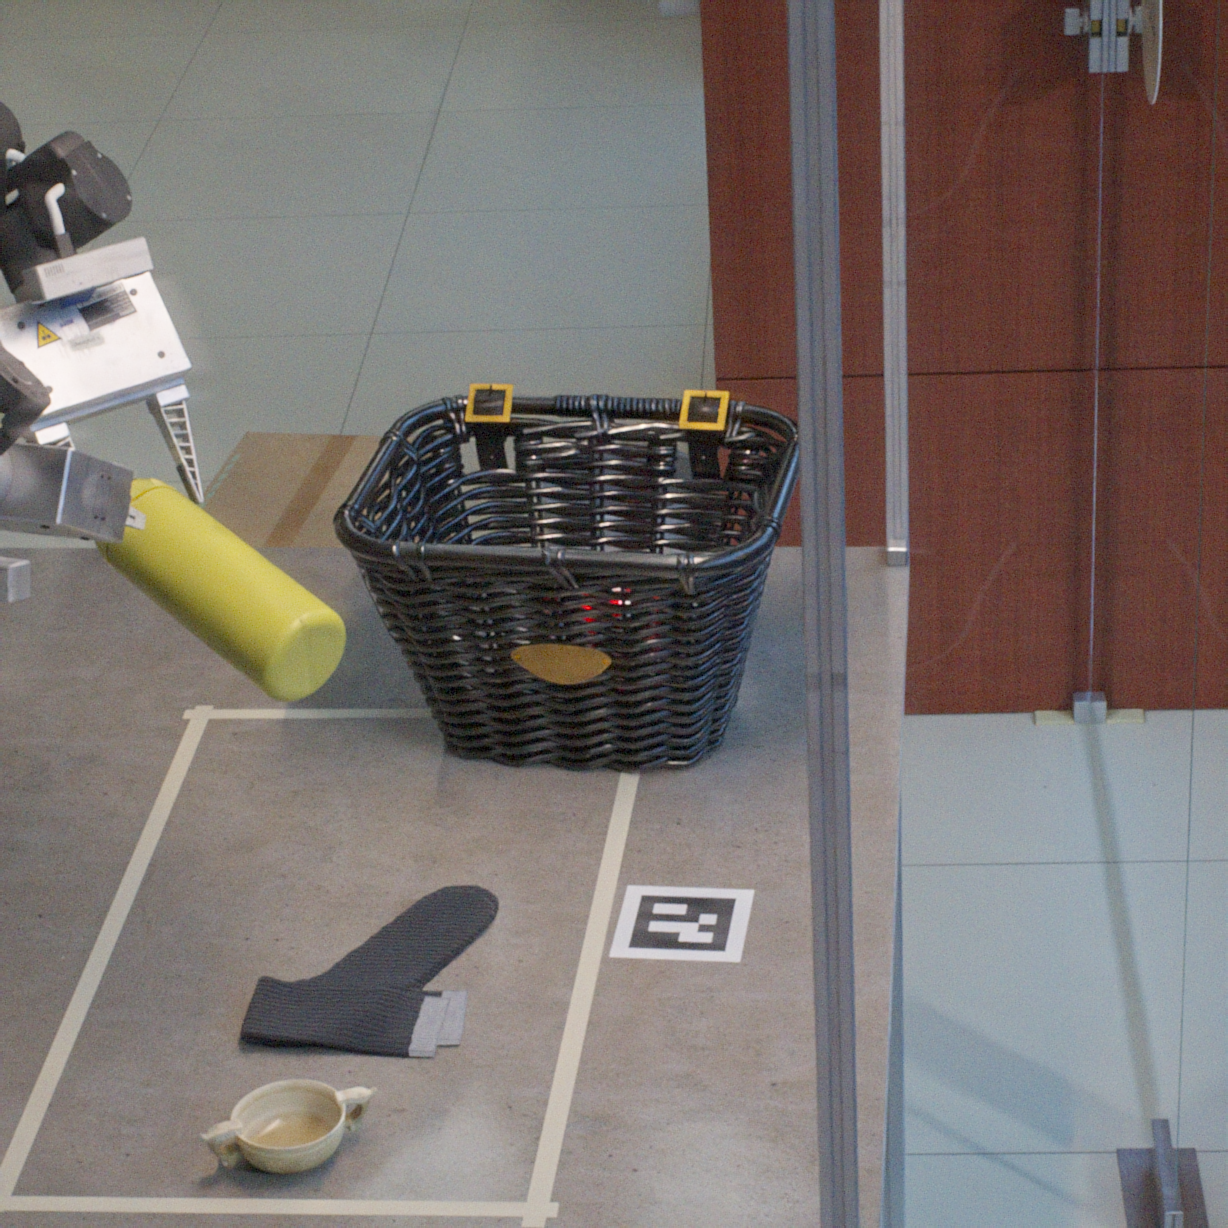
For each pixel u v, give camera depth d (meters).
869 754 2.634
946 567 4.390
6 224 2.331
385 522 2.627
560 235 6.212
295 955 2.414
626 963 2.383
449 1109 2.235
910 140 4.108
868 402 4.281
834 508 1.520
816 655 1.558
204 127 6.878
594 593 2.504
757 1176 2.152
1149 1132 3.644
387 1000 2.332
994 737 4.441
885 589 2.890
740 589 2.518
